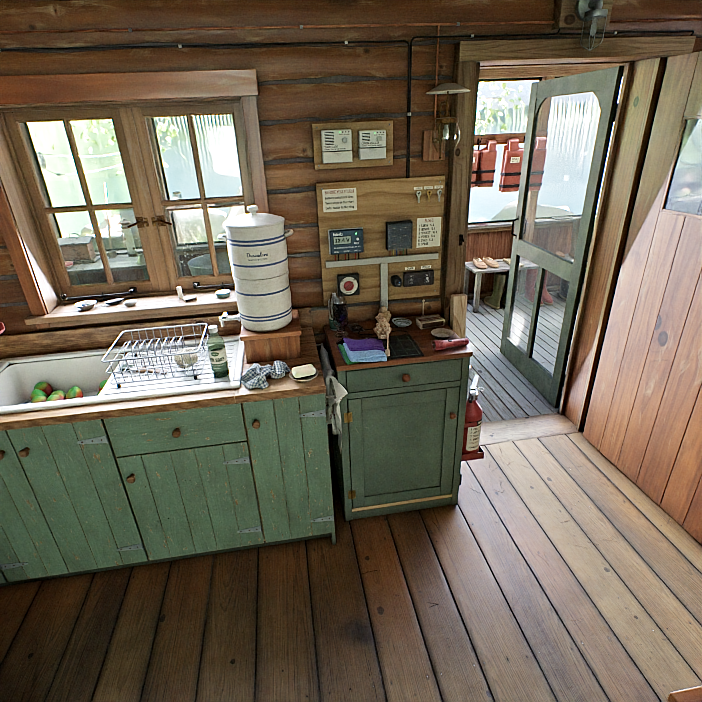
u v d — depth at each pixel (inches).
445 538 84.70
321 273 85.23
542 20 72.94
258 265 69.07
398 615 71.79
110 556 76.45
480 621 70.40
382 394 78.01
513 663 64.81
